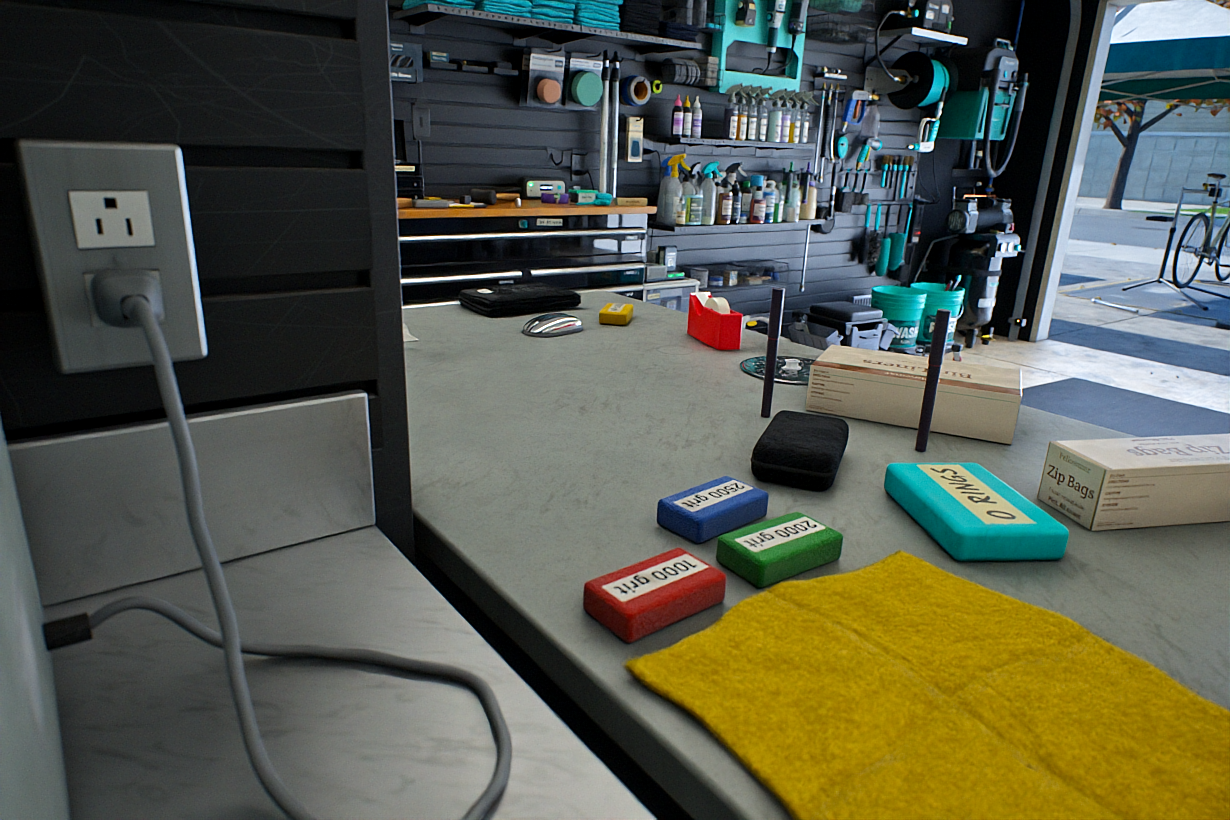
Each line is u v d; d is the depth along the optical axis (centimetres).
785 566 54.7
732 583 54.8
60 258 38.8
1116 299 733.5
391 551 53.2
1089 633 49.6
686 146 378.5
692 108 374.7
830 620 49.5
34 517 43.8
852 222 469.2
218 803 32.7
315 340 52.0
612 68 335.0
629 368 107.2
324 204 50.0
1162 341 563.6
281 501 52.0
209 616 45.2
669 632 48.9
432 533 60.9
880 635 48.6
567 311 142.4
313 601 47.1
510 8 279.1
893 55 450.2
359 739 36.4
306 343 51.7
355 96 49.3
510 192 329.8
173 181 40.7
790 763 38.1
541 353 113.1
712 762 38.6
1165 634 50.8
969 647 47.9
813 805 35.7
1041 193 511.7
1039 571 58.0
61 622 37.0
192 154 46.1
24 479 43.0
